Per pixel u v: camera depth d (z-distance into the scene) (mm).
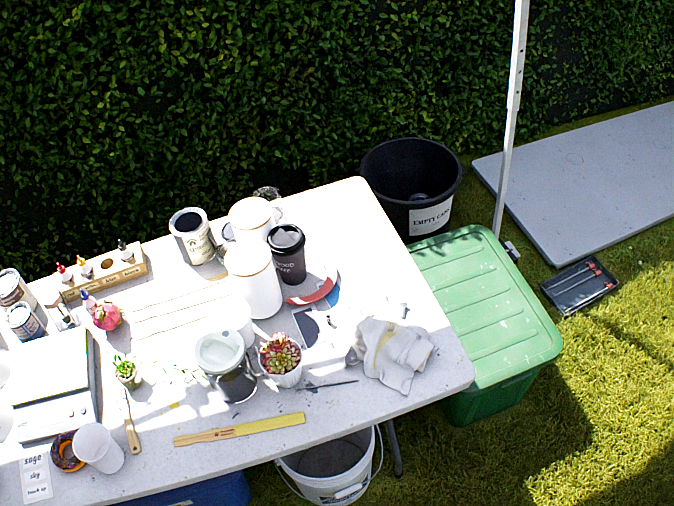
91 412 1225
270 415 1217
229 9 1943
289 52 2088
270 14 2014
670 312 2049
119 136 2134
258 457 1151
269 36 2081
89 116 2053
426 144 2382
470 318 1729
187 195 2496
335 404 1219
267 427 1194
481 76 2541
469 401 1684
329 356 1304
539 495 1632
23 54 1765
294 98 2323
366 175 2365
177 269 1541
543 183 2579
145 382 1304
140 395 1281
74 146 2067
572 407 1871
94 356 1369
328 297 1419
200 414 1234
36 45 1728
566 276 2264
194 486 1446
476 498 1660
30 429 1203
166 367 1329
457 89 2552
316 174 2595
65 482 1133
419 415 1925
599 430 1760
